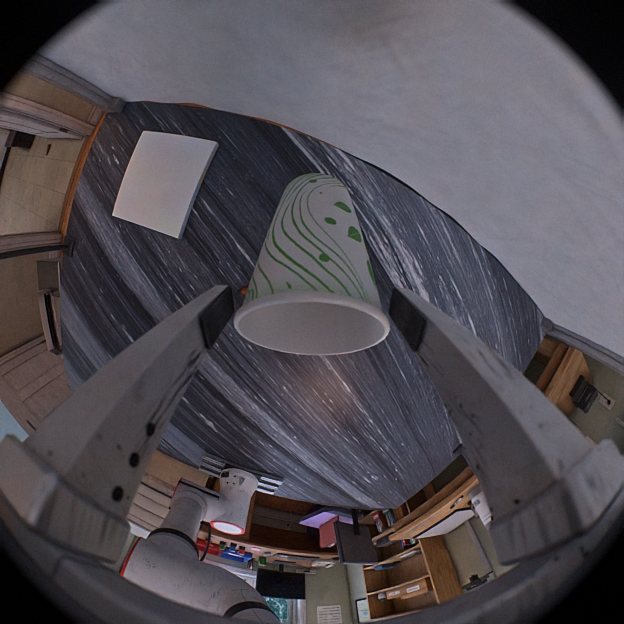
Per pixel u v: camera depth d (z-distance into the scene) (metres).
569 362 0.540
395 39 0.090
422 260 0.478
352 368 0.565
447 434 0.669
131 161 0.365
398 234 0.460
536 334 0.547
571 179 0.102
